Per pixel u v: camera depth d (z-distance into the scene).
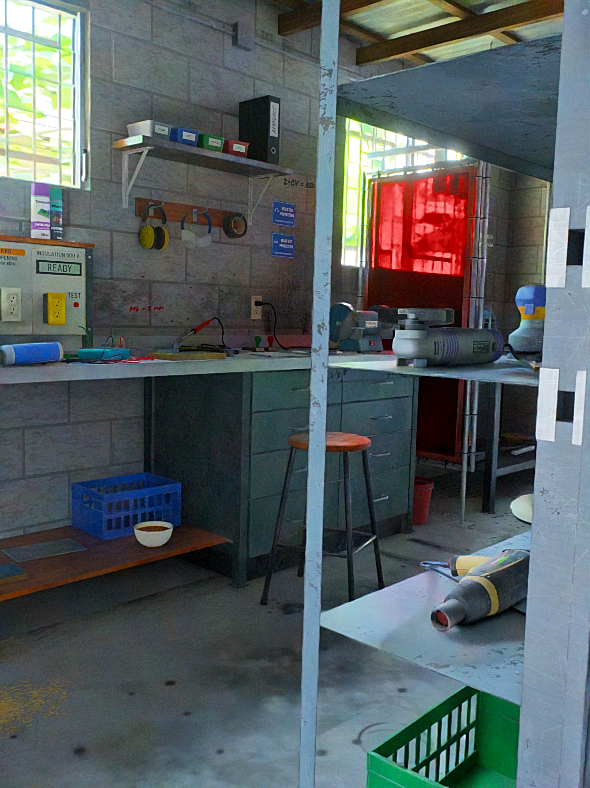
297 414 3.169
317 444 1.218
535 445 5.151
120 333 3.301
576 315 0.704
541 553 0.741
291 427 3.150
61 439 3.145
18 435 3.007
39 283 2.741
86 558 2.744
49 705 2.091
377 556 3.003
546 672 0.745
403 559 3.424
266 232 3.866
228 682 2.249
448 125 1.364
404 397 3.710
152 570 3.193
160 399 3.379
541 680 0.749
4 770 1.795
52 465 3.127
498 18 3.637
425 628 1.239
